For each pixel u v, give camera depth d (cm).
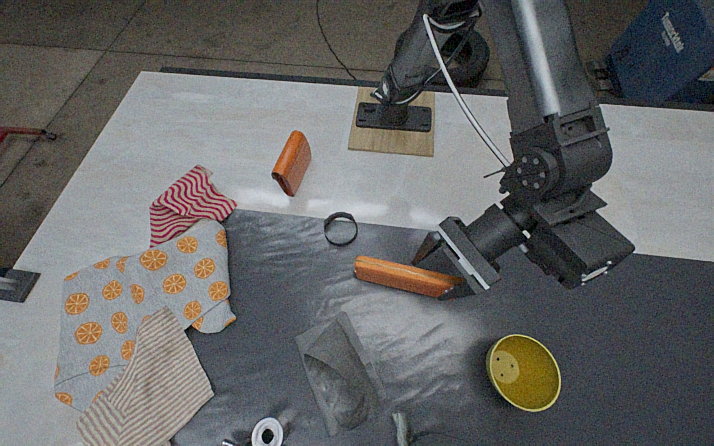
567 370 45.8
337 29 226.5
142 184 63.5
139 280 48.2
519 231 31.7
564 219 26.3
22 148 183.9
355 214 58.8
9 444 43.9
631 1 230.7
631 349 46.8
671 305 49.5
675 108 68.6
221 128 69.7
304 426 43.7
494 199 59.3
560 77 23.7
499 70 201.4
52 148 183.1
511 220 32.8
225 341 49.1
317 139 67.4
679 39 137.1
